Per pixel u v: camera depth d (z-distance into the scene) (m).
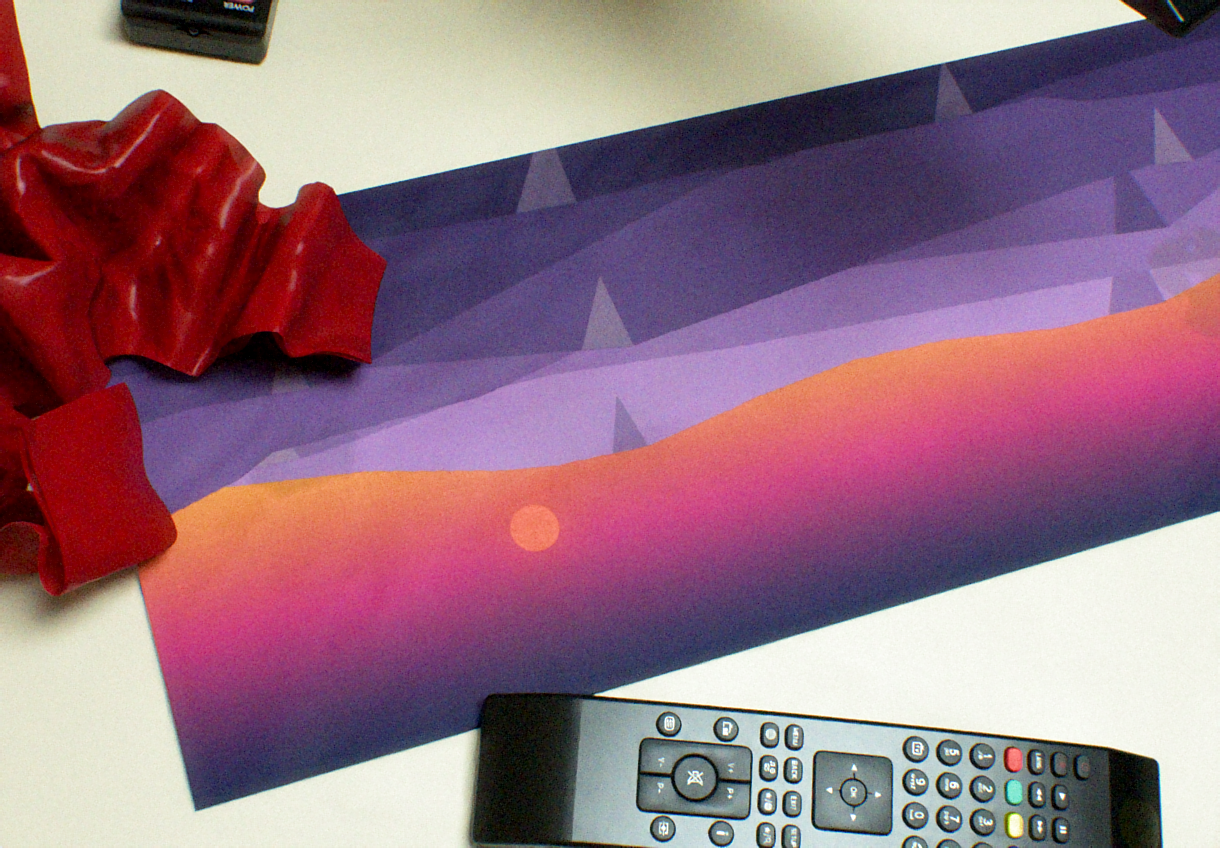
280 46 0.678
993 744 0.584
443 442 0.621
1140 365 0.668
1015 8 0.728
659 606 0.608
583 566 0.610
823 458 0.637
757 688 0.605
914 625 0.621
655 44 0.700
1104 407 0.659
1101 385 0.662
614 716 0.572
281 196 0.654
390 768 0.579
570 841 0.557
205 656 0.582
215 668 0.581
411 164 0.666
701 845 0.559
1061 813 0.580
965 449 0.645
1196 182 0.703
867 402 0.648
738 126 0.686
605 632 0.602
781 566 0.619
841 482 0.634
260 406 0.618
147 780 0.568
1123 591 0.636
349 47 0.682
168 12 0.654
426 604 0.598
